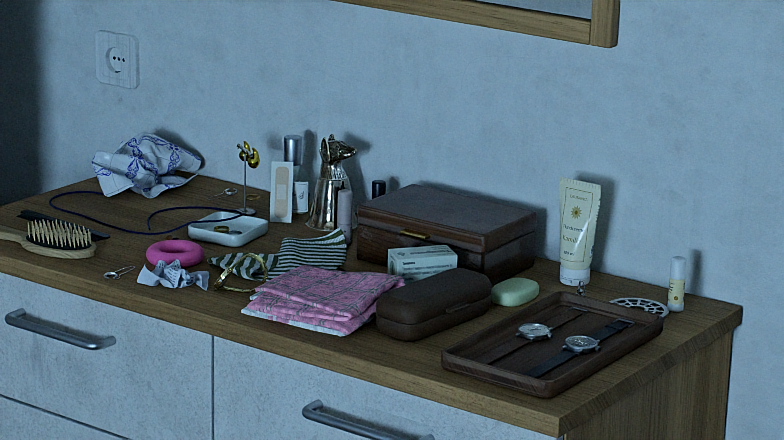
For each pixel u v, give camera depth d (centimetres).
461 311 238.9
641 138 252.8
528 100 261.3
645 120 251.8
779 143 241.8
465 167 269.7
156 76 298.8
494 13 258.5
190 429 250.2
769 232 245.4
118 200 284.5
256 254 262.7
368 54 274.7
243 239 265.9
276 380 239.7
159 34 296.4
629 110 252.8
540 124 261.1
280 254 262.4
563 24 252.8
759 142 243.3
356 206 282.4
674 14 245.9
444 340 235.6
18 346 265.4
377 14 272.2
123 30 300.4
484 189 268.8
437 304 235.2
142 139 291.5
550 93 259.0
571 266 254.0
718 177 247.7
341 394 234.2
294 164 278.1
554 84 258.4
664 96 249.4
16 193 322.8
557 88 258.2
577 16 252.5
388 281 241.4
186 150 294.7
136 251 263.5
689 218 251.5
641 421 234.3
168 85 297.8
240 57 288.3
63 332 255.0
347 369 230.6
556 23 253.4
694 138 248.3
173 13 293.8
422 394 225.0
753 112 242.8
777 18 238.0
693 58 245.8
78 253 259.5
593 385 223.6
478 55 264.2
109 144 307.9
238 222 273.9
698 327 242.0
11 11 313.4
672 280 245.8
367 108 277.0
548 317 242.2
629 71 251.5
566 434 219.2
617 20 249.9
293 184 278.4
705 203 249.6
